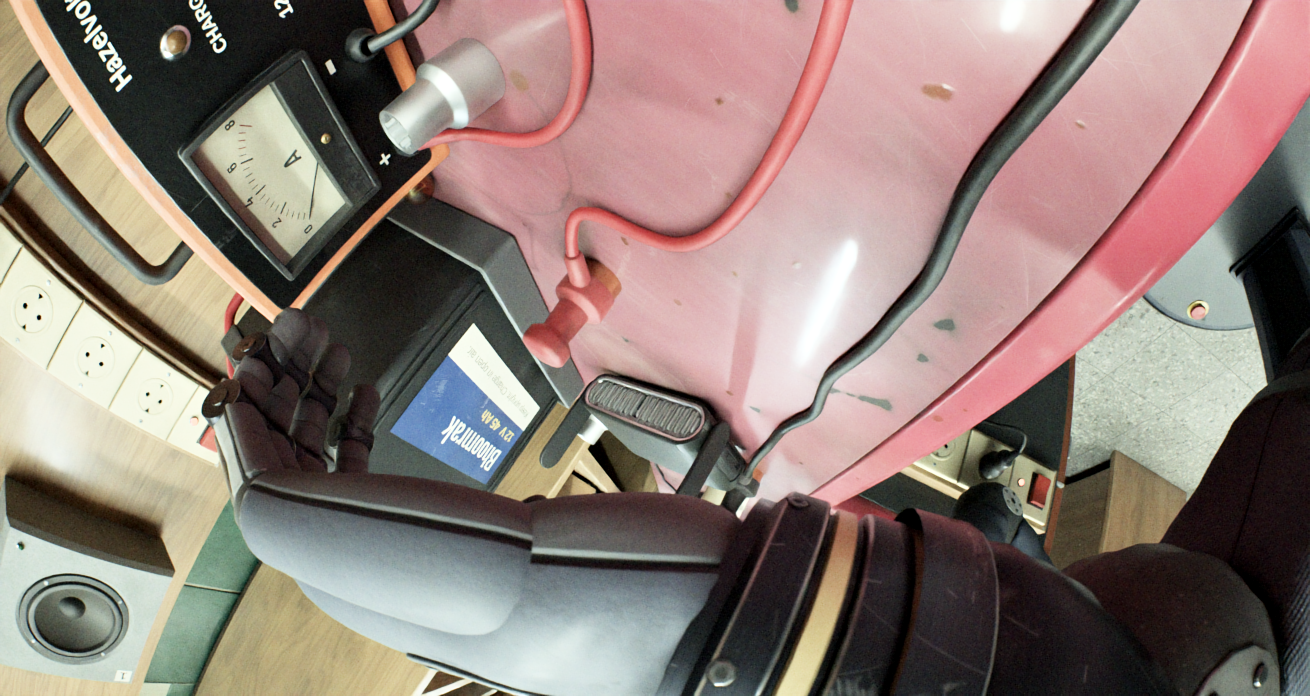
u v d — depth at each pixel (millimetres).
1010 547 50
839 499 321
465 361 277
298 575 53
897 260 124
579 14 107
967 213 92
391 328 237
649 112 131
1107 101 54
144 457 282
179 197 91
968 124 80
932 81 78
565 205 201
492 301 278
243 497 57
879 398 185
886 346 156
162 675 277
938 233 108
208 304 338
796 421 237
